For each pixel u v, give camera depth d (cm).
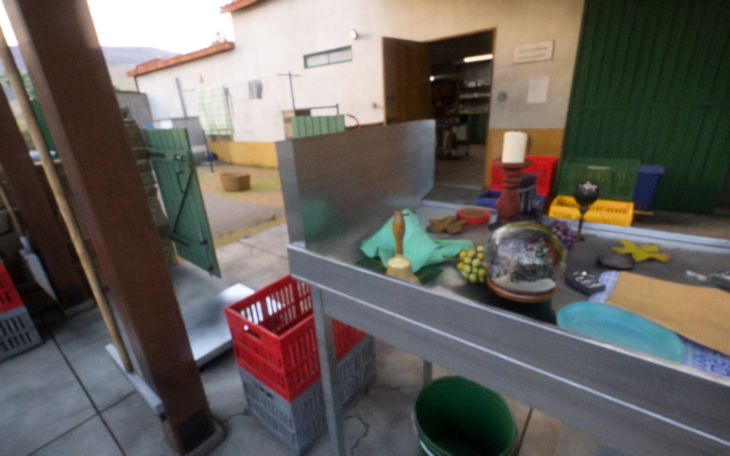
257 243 331.9
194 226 251.3
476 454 120.8
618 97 348.7
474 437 123.8
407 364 165.4
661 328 47.5
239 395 153.4
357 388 147.4
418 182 116.2
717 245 75.3
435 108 782.9
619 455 94.0
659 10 310.9
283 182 68.4
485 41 647.1
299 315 155.5
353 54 539.2
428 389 119.5
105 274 101.4
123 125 89.2
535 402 49.6
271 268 276.6
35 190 201.8
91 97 82.9
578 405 45.6
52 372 175.1
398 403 144.1
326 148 77.7
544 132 406.2
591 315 53.2
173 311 108.7
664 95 326.7
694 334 46.1
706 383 33.6
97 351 189.1
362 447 126.5
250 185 603.2
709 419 34.4
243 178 552.1
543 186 290.5
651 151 345.4
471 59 860.0
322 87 600.8
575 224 91.8
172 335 109.9
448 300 50.2
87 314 226.5
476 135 947.9
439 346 57.9
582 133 377.5
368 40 514.8
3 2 75.9
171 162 236.4
